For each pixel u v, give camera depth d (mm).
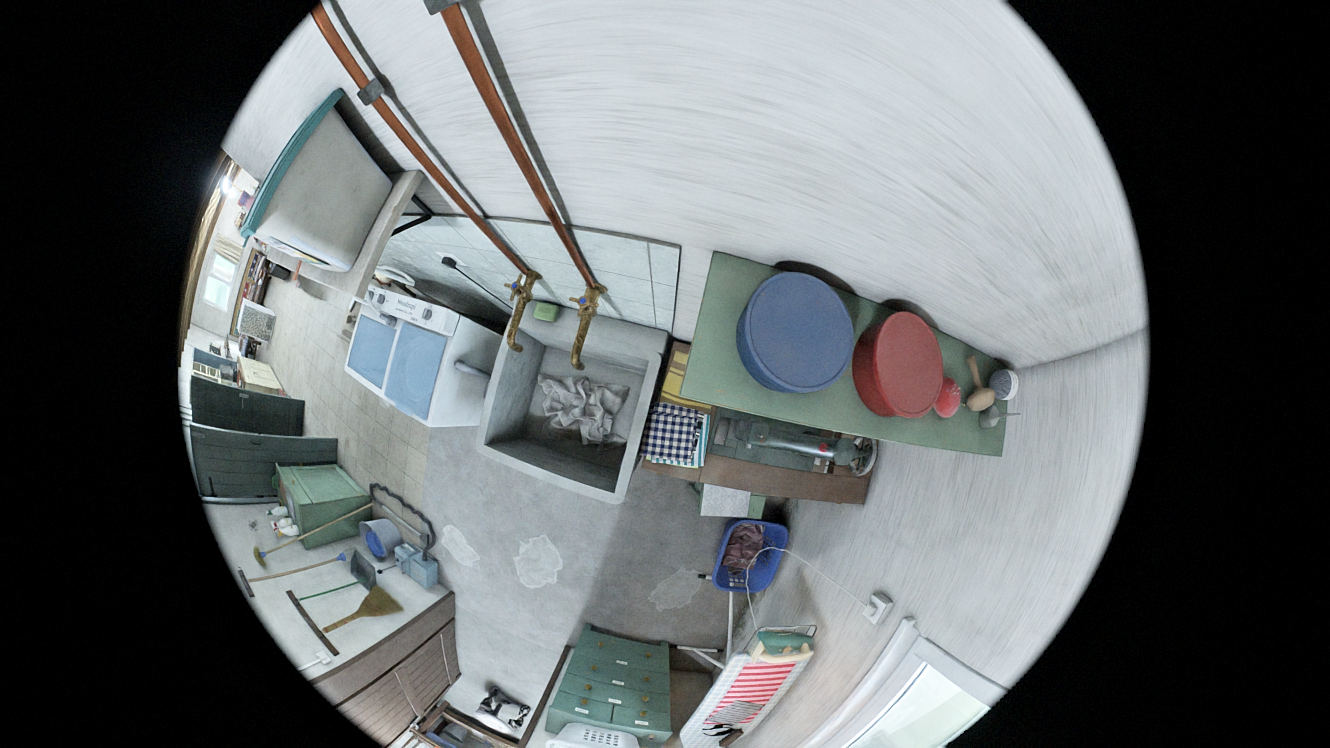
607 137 259
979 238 191
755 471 929
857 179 219
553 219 396
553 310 914
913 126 135
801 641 644
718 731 528
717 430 953
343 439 1624
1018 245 154
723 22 117
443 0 61
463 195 403
